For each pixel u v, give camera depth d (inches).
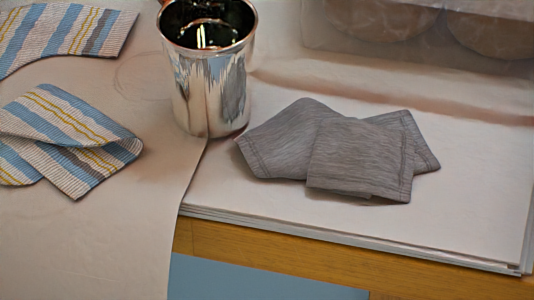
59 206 37.74
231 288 45.12
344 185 37.62
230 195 37.91
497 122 40.07
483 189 38.04
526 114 40.33
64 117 39.36
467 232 36.84
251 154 38.41
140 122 40.00
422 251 36.45
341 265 37.60
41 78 41.54
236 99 38.69
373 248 36.97
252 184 38.22
